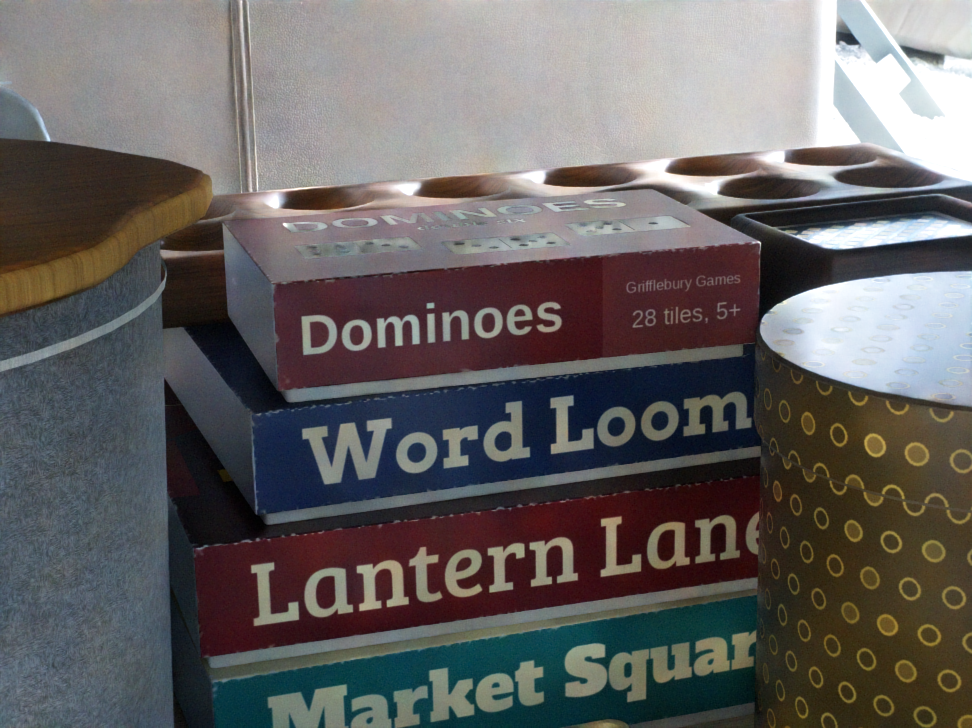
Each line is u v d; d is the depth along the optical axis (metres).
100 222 0.471
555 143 1.202
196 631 0.671
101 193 0.507
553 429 0.702
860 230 0.796
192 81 1.117
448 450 0.689
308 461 0.672
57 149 0.577
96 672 0.488
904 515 0.537
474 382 0.688
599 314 0.691
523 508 0.694
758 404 0.591
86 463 0.471
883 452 0.534
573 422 0.704
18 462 0.452
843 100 2.111
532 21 1.175
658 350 0.702
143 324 0.494
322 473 0.675
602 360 0.701
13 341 0.443
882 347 0.575
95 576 0.481
